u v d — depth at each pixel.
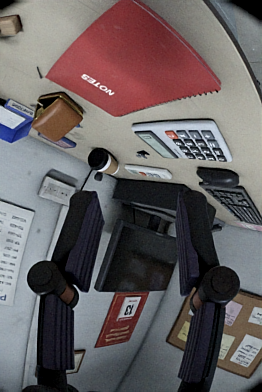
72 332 0.073
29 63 0.247
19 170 0.671
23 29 0.165
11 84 0.322
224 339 0.937
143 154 0.527
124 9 0.120
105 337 1.056
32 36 0.181
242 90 0.187
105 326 1.041
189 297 1.225
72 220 0.090
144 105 0.289
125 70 0.219
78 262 0.078
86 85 0.274
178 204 0.097
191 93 0.223
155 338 1.287
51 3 0.122
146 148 0.492
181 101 0.264
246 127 0.255
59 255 0.078
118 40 0.167
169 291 1.366
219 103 0.233
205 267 0.071
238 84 0.181
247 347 0.807
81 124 0.461
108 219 0.965
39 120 0.326
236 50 0.134
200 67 0.172
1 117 0.464
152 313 1.338
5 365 0.642
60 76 0.260
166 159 0.519
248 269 1.033
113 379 1.208
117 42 0.170
